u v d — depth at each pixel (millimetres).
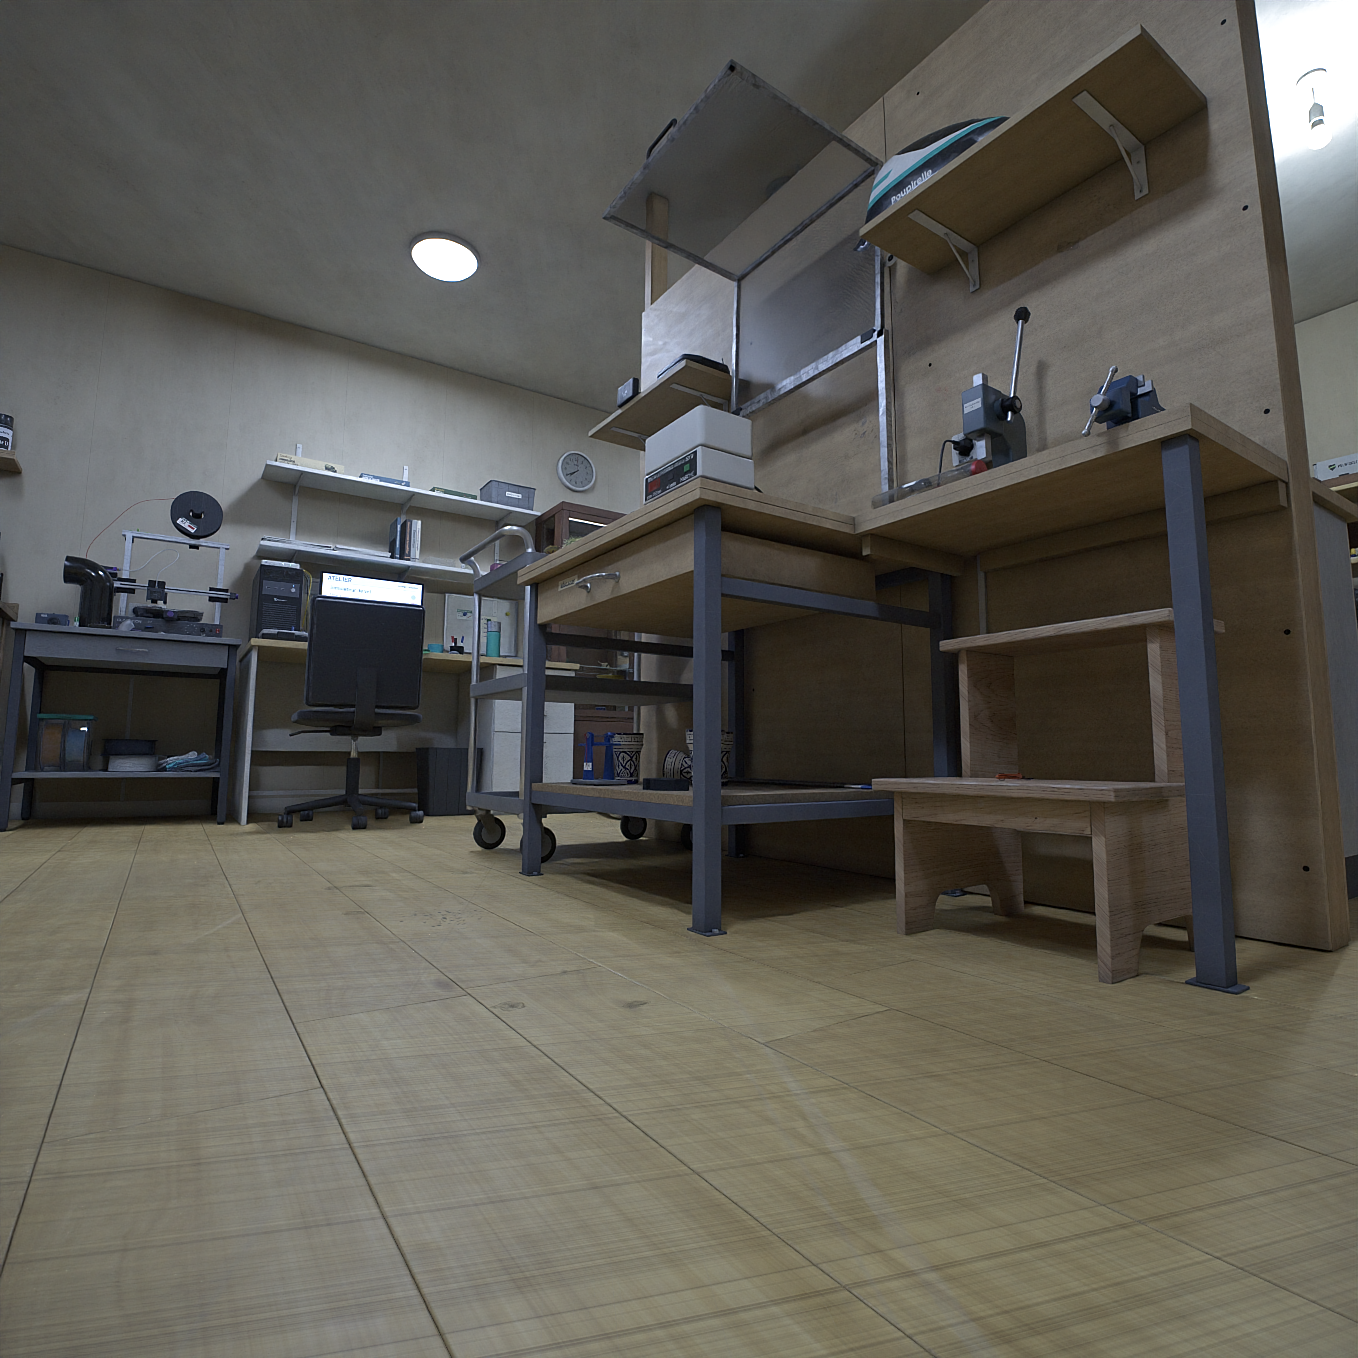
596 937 1205
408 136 2713
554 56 2396
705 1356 357
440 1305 390
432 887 1647
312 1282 405
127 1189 488
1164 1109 612
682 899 1530
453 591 4275
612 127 2677
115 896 1497
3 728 3132
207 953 1080
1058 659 1474
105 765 3318
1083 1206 479
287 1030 783
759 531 1462
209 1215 462
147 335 3549
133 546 3449
